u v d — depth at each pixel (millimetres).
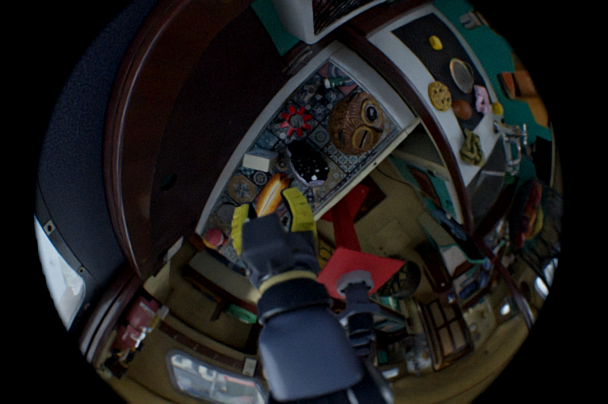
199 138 197
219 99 165
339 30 185
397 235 1457
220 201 485
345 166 391
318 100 322
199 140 201
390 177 1175
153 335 330
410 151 607
